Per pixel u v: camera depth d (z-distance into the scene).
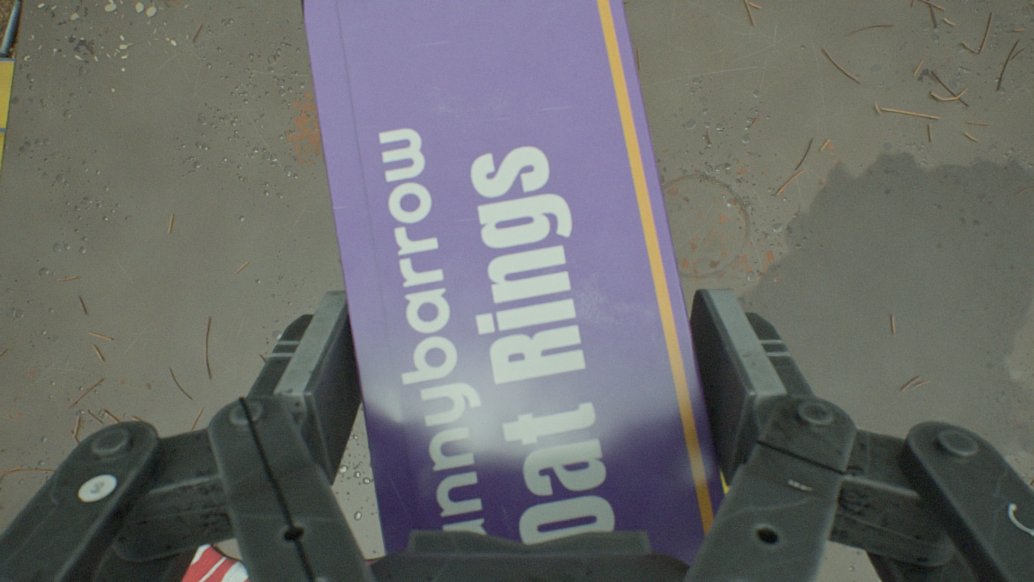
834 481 0.087
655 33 0.432
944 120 0.423
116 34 0.438
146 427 0.098
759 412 0.107
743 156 0.423
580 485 0.121
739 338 0.118
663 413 0.122
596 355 0.123
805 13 0.432
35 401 0.413
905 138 0.422
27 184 0.428
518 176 0.127
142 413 0.412
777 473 0.089
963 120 0.423
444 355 0.123
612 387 0.123
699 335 0.134
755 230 0.417
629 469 0.121
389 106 0.129
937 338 0.409
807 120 0.424
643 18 0.433
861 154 0.421
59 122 0.432
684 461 0.121
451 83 0.129
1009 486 0.086
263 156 0.427
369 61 0.130
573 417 0.122
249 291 0.418
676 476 0.121
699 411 0.122
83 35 0.438
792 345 0.410
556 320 0.124
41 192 0.427
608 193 0.126
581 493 0.121
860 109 0.425
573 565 0.078
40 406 0.413
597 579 0.076
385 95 0.129
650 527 0.120
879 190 0.419
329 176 0.128
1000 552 0.077
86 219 0.425
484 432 0.122
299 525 0.076
